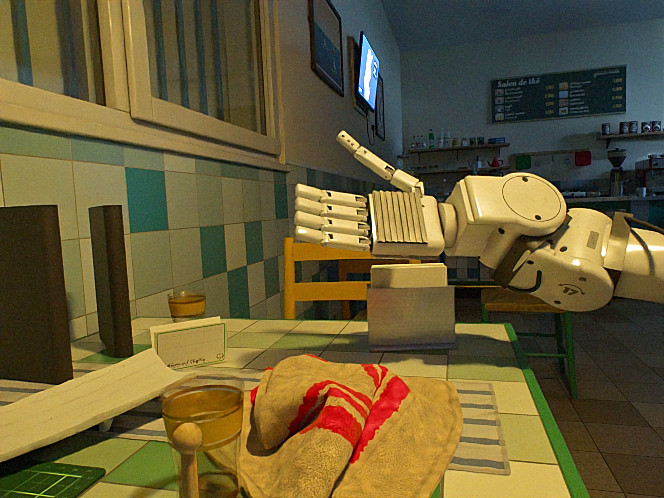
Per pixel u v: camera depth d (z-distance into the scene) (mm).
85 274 938
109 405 447
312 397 360
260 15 1919
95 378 495
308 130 2394
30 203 820
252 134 1735
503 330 730
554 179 6301
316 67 2476
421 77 6606
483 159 6501
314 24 2492
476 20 5609
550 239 524
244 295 1634
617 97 6014
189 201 1309
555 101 6195
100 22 1064
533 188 535
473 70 6427
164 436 428
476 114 6470
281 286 1981
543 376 2515
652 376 2454
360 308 3586
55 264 567
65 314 579
